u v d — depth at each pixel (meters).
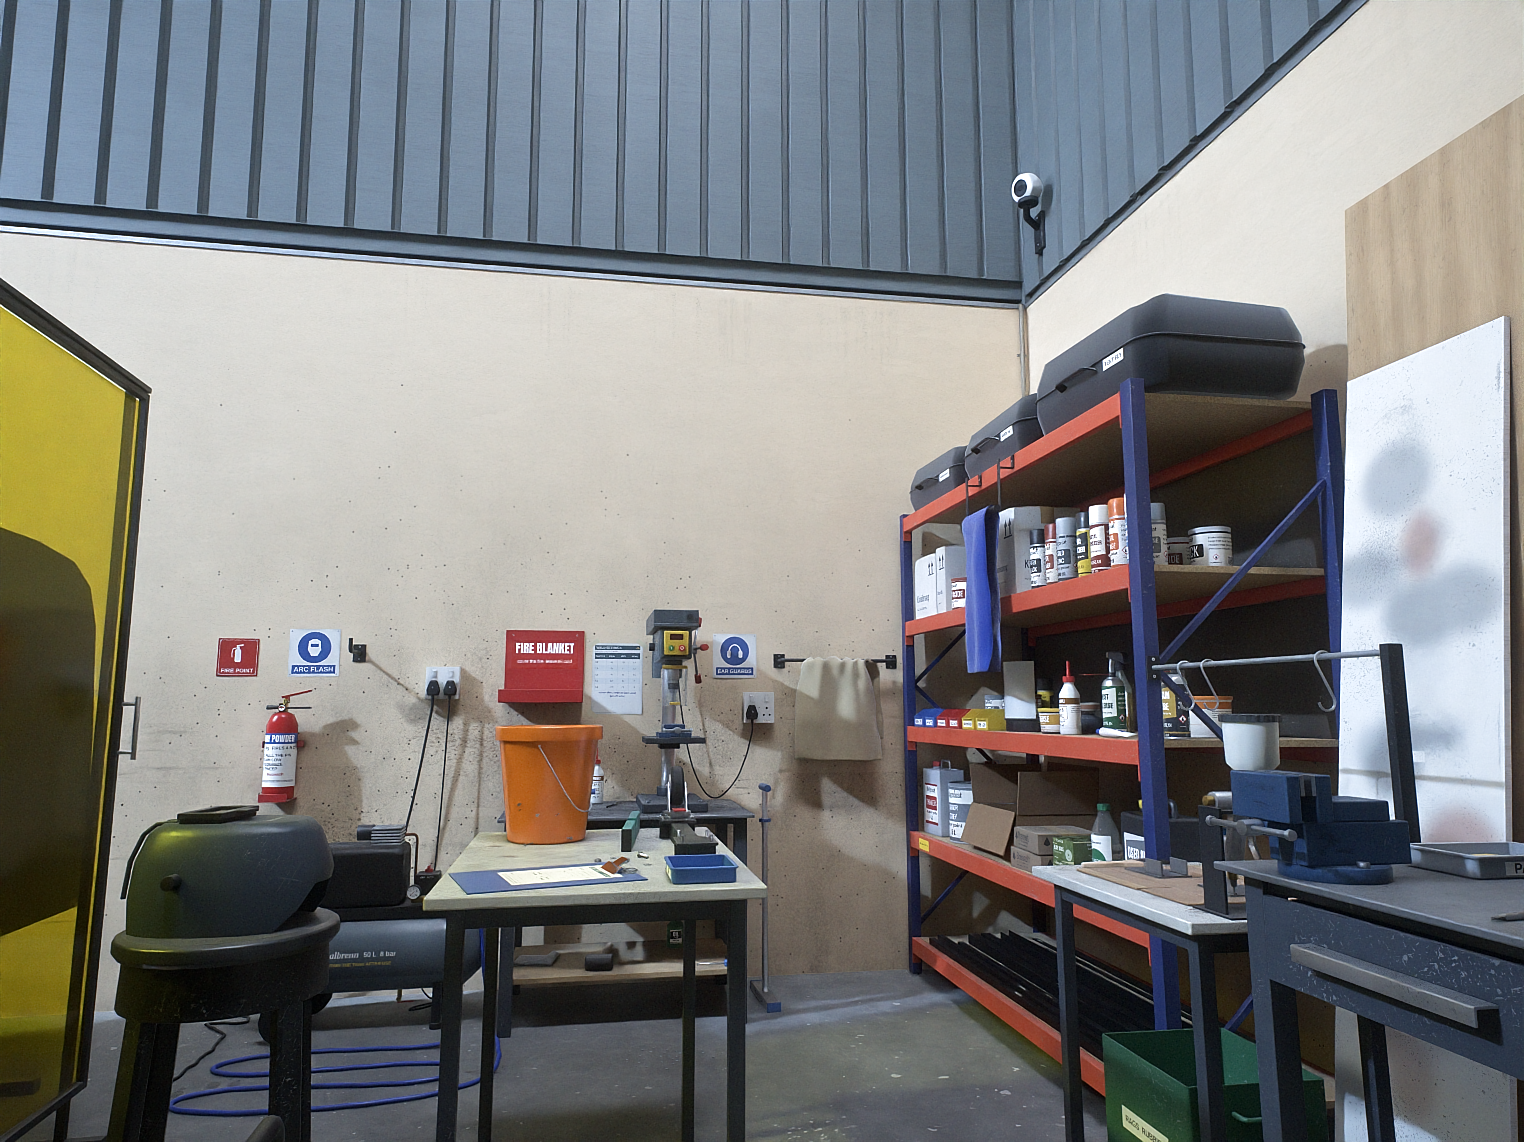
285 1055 1.584
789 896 4.123
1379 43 2.622
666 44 4.579
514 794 2.337
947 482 3.904
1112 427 2.866
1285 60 3.020
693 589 4.227
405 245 4.245
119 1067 1.525
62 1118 2.495
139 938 1.582
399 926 3.431
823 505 4.379
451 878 1.872
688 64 4.554
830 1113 2.700
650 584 4.198
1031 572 3.141
